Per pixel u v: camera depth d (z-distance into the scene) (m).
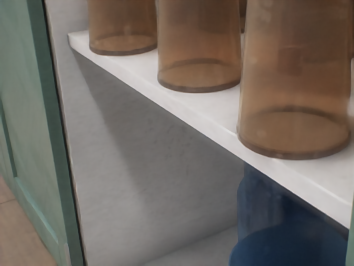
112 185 0.736
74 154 0.687
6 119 0.932
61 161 0.693
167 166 0.774
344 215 0.297
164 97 0.450
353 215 0.267
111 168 0.725
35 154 0.804
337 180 0.314
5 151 0.987
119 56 0.538
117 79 0.681
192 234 0.851
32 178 0.873
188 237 0.848
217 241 0.860
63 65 0.636
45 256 1.031
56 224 0.774
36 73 0.644
